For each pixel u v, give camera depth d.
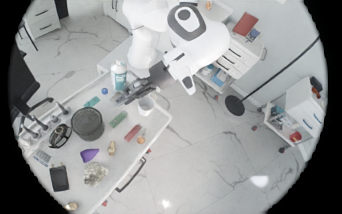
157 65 0.362
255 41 1.509
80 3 2.373
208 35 0.335
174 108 1.686
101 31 2.090
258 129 1.857
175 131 1.528
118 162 0.500
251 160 1.565
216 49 0.338
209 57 0.344
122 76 0.573
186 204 1.155
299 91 1.381
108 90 0.652
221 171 1.407
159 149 1.377
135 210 1.035
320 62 1.245
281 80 1.660
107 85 0.665
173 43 0.450
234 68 1.503
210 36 0.333
